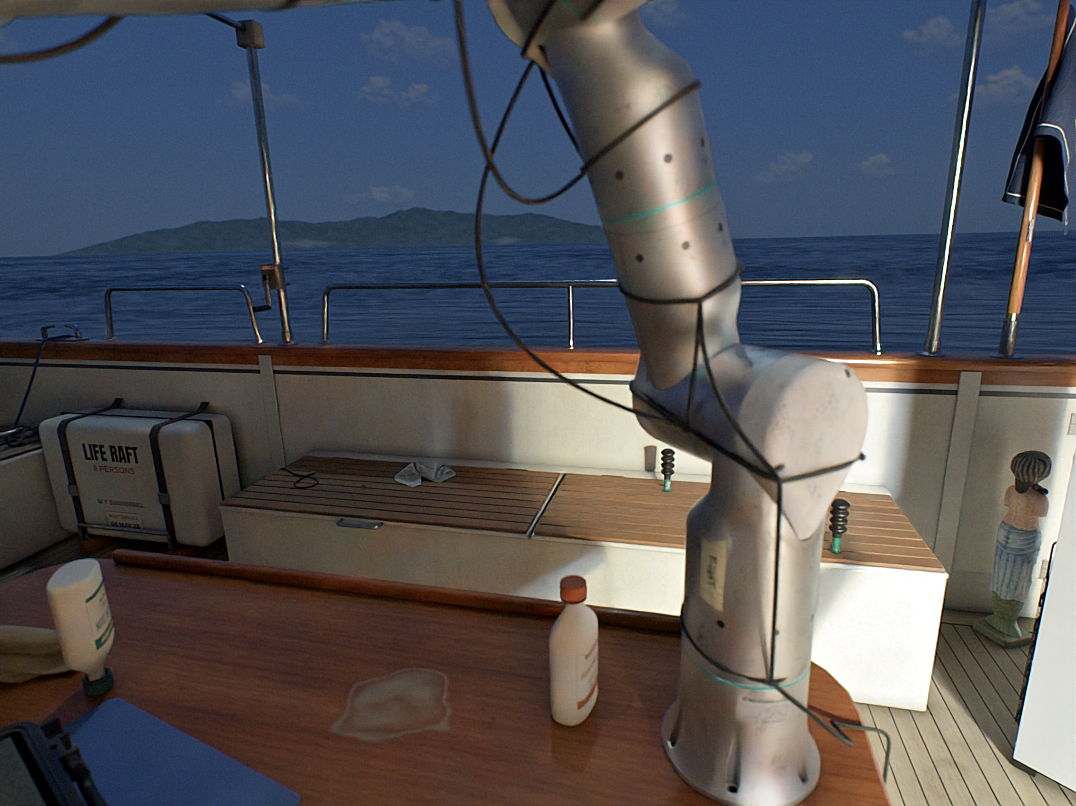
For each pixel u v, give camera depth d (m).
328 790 0.612
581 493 2.081
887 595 1.619
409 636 0.851
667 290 0.527
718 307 0.535
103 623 0.737
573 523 1.860
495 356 2.297
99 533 2.658
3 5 0.263
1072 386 1.881
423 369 2.404
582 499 2.032
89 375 2.824
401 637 0.849
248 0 0.315
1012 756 1.528
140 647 0.842
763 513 0.522
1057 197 1.876
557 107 0.548
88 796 0.576
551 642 0.670
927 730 1.615
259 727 0.695
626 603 1.812
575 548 1.809
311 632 0.866
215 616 0.909
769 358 0.523
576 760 0.640
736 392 0.517
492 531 1.850
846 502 1.612
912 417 2.016
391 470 2.340
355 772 0.633
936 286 1.941
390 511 1.977
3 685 0.774
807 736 0.614
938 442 2.016
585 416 2.290
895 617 1.628
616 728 0.681
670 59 0.470
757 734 0.578
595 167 0.508
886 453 2.064
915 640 1.630
